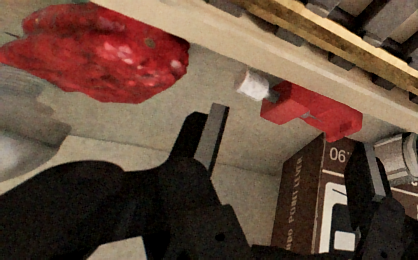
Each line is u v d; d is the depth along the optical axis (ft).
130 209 0.345
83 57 0.439
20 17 0.524
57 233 0.291
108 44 0.423
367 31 0.426
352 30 0.439
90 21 0.430
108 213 0.338
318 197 0.721
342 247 0.715
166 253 0.339
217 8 0.409
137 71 0.449
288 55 0.453
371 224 0.452
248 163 0.948
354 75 0.516
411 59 0.468
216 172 0.919
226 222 0.327
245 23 0.426
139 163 0.827
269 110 0.616
